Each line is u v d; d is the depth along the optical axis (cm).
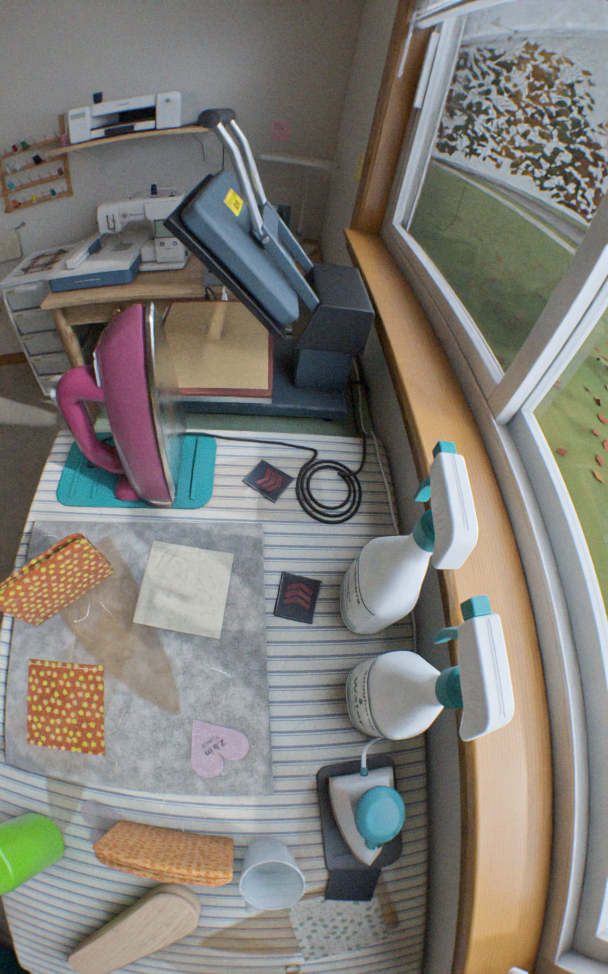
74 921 20.1
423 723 28.4
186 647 41.9
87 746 33.6
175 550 47.9
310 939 23.9
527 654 30.8
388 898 27.7
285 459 59.1
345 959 21.9
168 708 37.9
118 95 73.8
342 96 84.9
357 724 37.7
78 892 23.1
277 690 41.7
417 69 39.8
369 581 37.6
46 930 17.5
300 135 101.8
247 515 53.3
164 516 51.7
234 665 41.6
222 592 45.8
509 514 39.4
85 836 28.2
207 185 37.7
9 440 159.9
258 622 44.6
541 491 37.1
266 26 54.9
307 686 42.4
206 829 31.7
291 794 35.2
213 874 22.0
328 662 44.1
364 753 35.2
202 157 108.0
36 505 49.7
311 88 82.1
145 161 105.2
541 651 31.2
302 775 36.6
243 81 78.1
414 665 30.5
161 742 35.6
